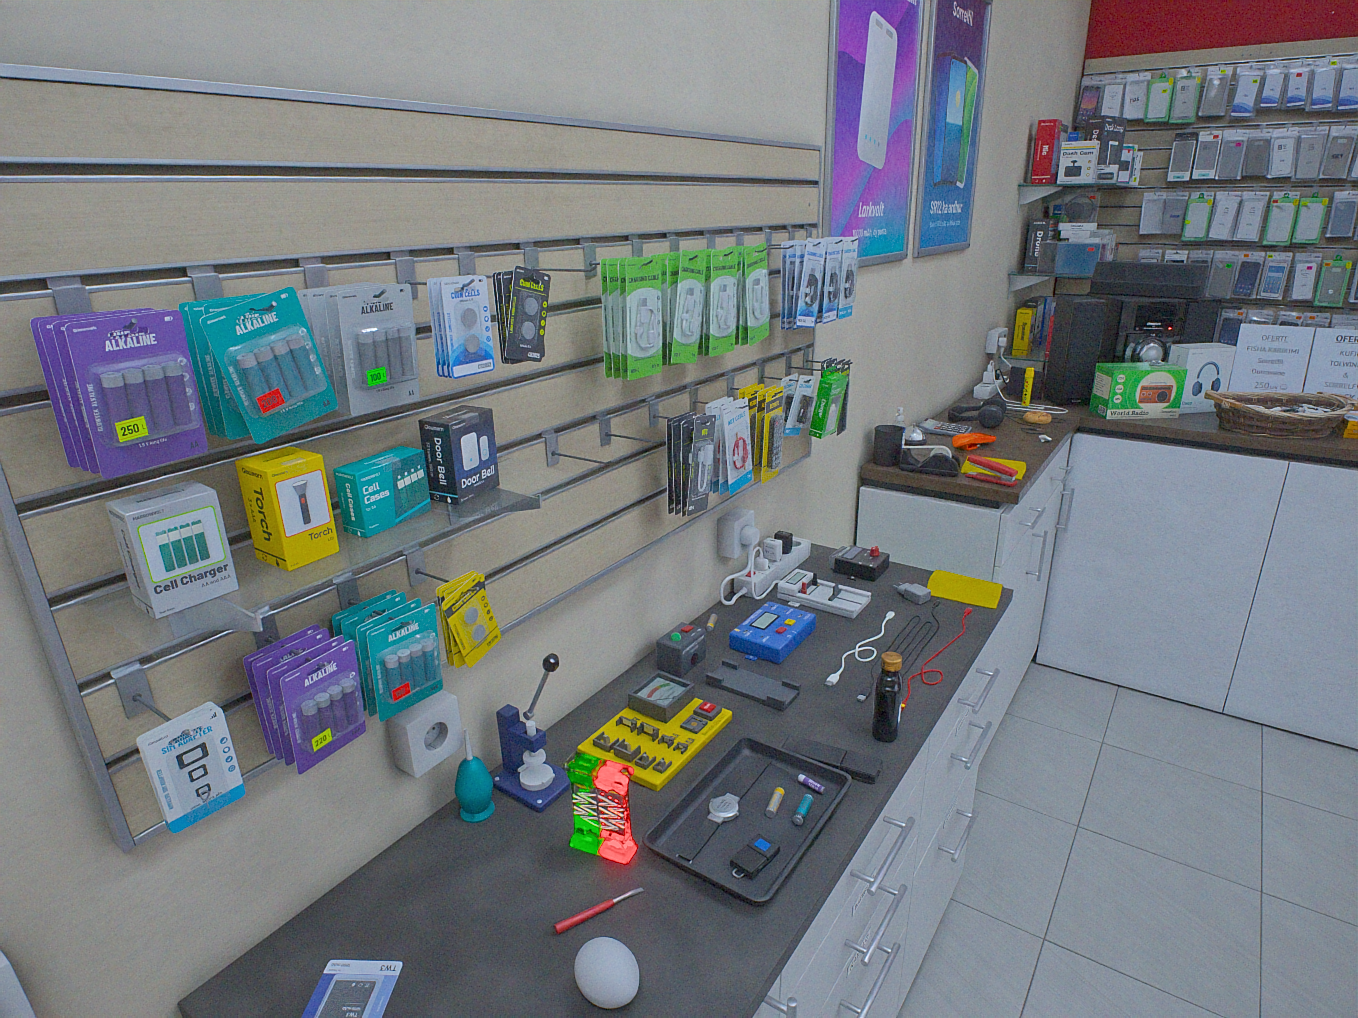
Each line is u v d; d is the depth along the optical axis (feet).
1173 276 8.931
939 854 5.558
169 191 2.223
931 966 6.084
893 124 6.488
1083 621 9.520
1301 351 8.470
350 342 2.448
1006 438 8.036
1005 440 7.970
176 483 2.390
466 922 3.072
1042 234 10.701
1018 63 9.276
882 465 7.266
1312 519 7.880
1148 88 11.739
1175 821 7.438
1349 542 7.760
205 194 2.303
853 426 7.044
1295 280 11.351
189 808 2.285
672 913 3.098
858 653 4.872
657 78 3.977
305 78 2.540
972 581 5.726
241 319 2.225
